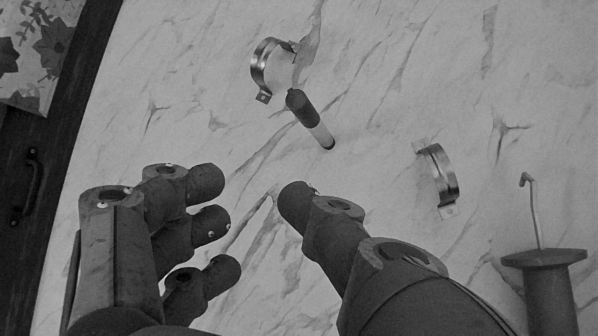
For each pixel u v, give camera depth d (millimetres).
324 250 98
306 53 424
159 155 450
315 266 369
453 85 369
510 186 334
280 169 402
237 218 403
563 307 254
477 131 353
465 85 366
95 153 482
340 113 396
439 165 305
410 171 363
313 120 297
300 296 367
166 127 457
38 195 572
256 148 415
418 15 396
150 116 468
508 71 356
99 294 57
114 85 499
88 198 86
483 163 345
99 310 52
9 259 529
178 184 113
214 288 135
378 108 386
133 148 465
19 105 480
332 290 359
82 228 82
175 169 119
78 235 82
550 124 334
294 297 368
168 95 467
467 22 379
